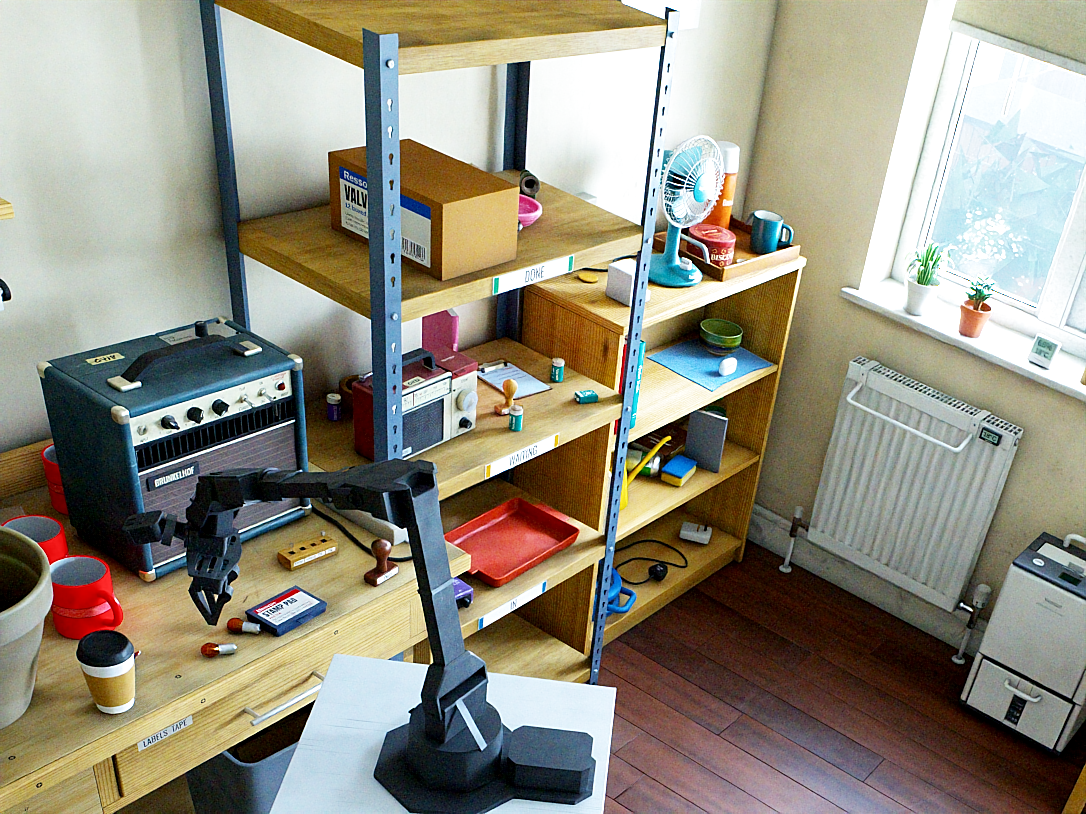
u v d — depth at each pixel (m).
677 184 2.781
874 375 3.400
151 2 1.848
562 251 2.309
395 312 1.999
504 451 2.444
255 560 1.987
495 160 2.586
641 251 2.491
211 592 1.754
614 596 3.380
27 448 1.983
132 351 1.831
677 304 2.884
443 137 2.438
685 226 2.913
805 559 3.939
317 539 2.026
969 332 3.292
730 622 3.649
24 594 1.621
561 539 2.914
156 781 1.793
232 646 1.797
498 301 2.769
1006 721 3.465
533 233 2.349
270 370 1.878
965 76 3.190
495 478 3.073
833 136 3.251
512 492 3.039
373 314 1.998
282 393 1.933
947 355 3.360
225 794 2.200
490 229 2.140
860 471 3.578
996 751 3.422
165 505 1.847
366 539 2.090
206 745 1.838
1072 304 3.300
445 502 2.946
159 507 1.839
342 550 2.053
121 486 1.784
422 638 2.172
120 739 1.649
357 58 1.772
